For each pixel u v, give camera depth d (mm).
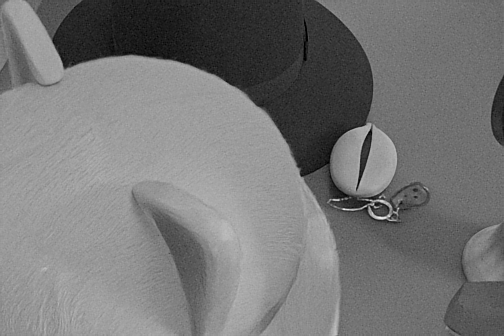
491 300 311
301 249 390
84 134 338
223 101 369
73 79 373
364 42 725
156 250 312
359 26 745
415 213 566
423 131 633
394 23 749
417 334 489
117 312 304
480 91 672
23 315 297
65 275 300
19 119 347
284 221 350
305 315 376
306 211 418
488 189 584
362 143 587
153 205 299
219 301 287
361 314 500
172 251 308
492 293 318
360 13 762
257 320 343
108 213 312
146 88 364
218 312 294
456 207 570
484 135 629
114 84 362
